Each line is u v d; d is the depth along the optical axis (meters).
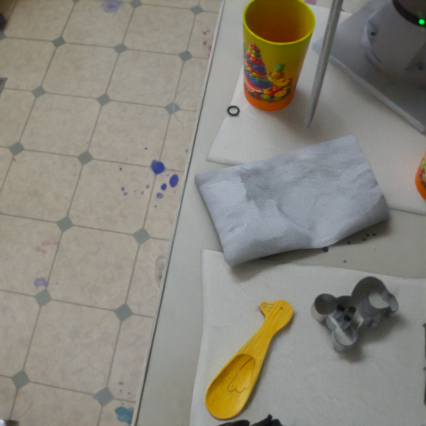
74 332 1.518
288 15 0.660
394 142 0.700
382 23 0.701
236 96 0.729
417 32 0.669
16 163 1.757
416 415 0.552
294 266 0.624
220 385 0.564
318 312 0.578
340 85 0.739
